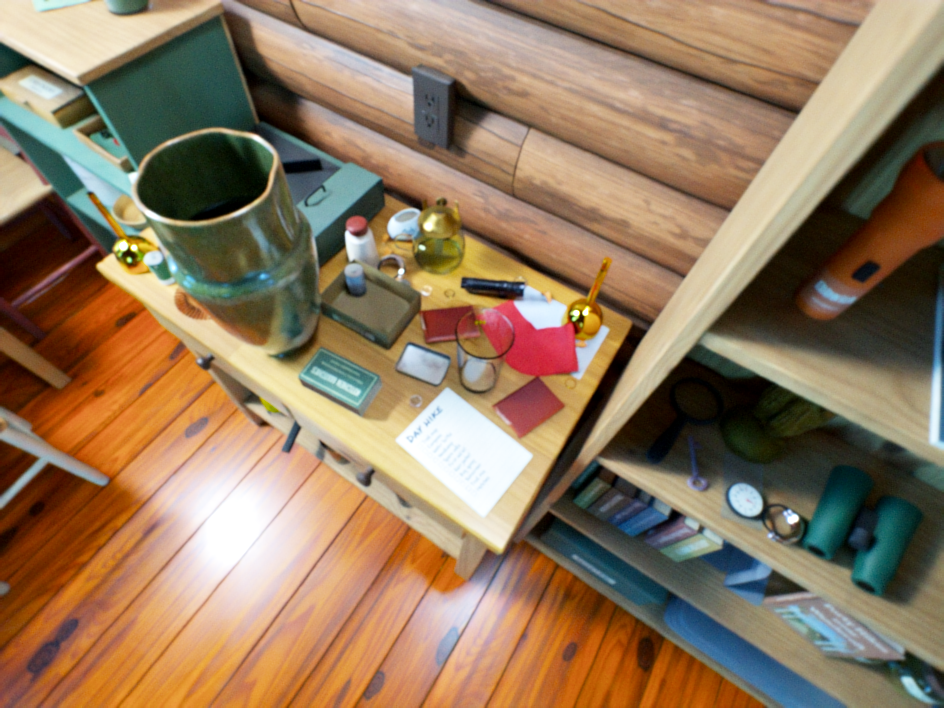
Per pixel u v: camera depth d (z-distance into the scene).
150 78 0.900
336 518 1.478
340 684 1.264
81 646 1.287
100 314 1.828
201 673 1.266
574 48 0.662
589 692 1.274
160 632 1.310
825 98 0.407
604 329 0.906
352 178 0.967
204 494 1.501
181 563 1.399
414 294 0.891
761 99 0.601
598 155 0.771
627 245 0.838
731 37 0.537
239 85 1.062
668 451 0.763
